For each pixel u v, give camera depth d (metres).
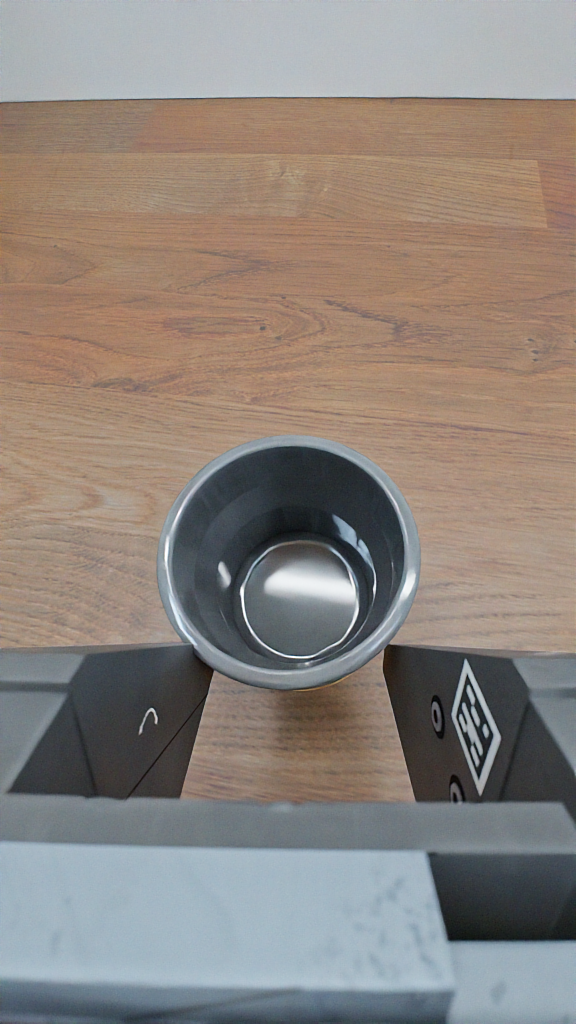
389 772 0.171
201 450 0.244
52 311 0.306
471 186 0.338
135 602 0.208
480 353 0.262
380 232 0.319
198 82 0.424
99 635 0.202
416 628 0.194
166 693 0.092
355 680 0.187
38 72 0.437
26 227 0.355
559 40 0.354
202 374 0.269
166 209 0.352
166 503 0.231
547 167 0.343
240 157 0.379
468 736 0.070
